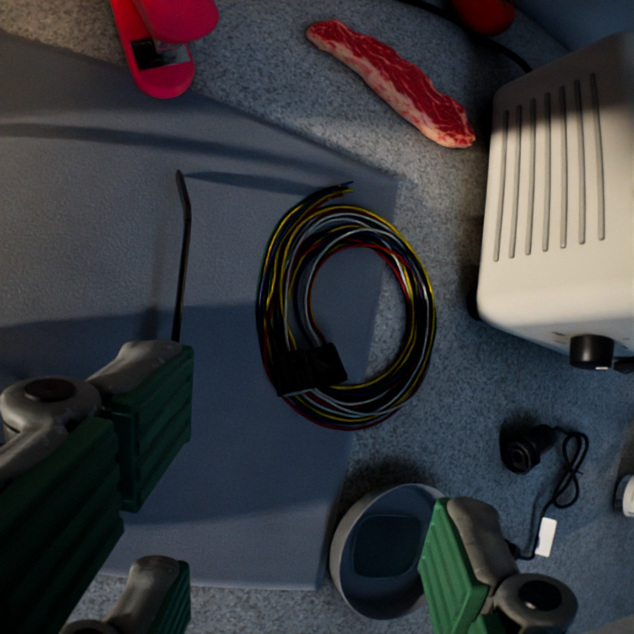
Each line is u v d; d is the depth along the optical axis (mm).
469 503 97
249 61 280
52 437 54
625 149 239
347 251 297
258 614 256
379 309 308
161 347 89
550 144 292
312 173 290
